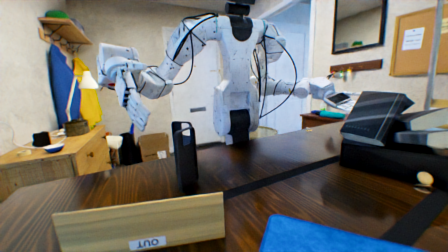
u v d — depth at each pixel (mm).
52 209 431
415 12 1162
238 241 315
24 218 401
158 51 2848
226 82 878
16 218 401
